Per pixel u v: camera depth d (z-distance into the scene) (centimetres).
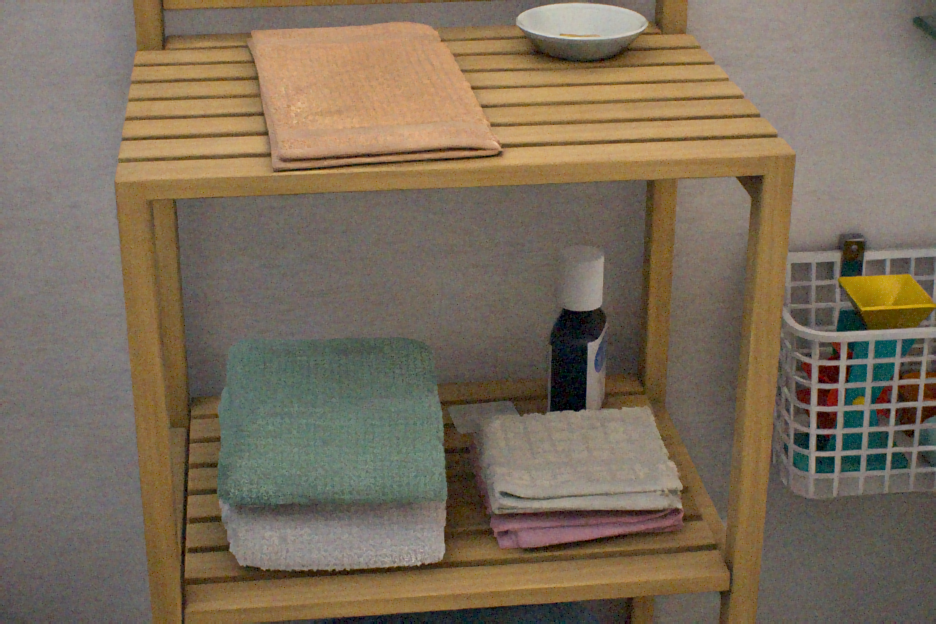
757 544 130.0
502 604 129.4
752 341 122.9
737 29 152.2
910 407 162.5
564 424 142.7
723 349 165.1
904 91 156.6
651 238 152.9
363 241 156.0
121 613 168.8
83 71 146.5
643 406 155.0
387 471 126.9
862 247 160.9
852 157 158.6
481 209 156.1
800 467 157.2
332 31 139.6
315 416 129.5
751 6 151.5
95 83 147.0
